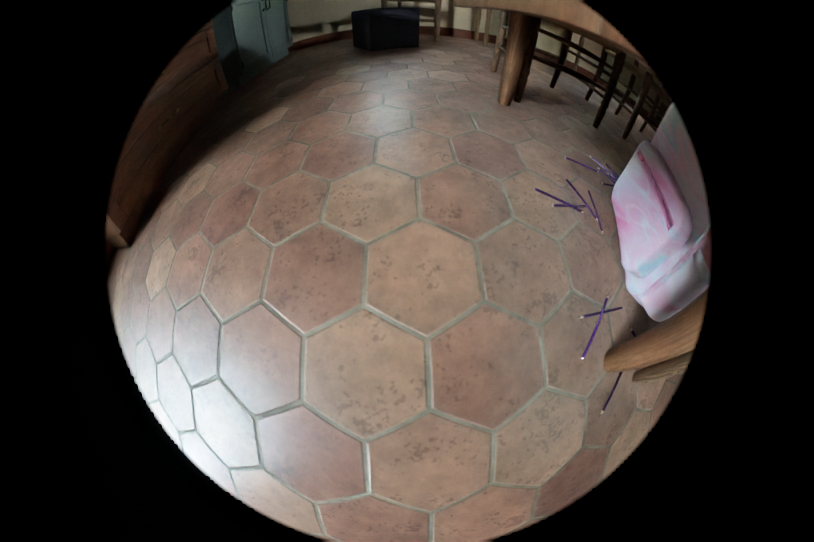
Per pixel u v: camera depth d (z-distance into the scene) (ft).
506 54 1.510
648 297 0.751
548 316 0.953
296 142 1.625
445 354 0.889
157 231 1.217
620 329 0.870
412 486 0.569
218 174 1.507
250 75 3.369
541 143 1.671
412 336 0.928
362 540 0.317
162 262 1.058
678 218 0.481
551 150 1.630
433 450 0.671
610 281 1.027
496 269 1.080
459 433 0.709
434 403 0.784
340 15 4.212
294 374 0.821
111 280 0.858
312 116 1.851
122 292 0.839
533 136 1.719
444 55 3.195
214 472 0.378
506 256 1.115
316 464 0.602
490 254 1.121
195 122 2.068
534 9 0.389
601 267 1.076
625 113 3.423
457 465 0.624
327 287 1.031
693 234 0.399
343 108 1.896
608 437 0.533
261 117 1.995
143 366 0.591
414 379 0.837
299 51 4.647
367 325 0.949
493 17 4.211
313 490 0.510
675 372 0.344
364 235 1.171
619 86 4.857
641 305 0.923
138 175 1.062
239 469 0.472
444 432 0.715
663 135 0.602
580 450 0.548
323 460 0.619
